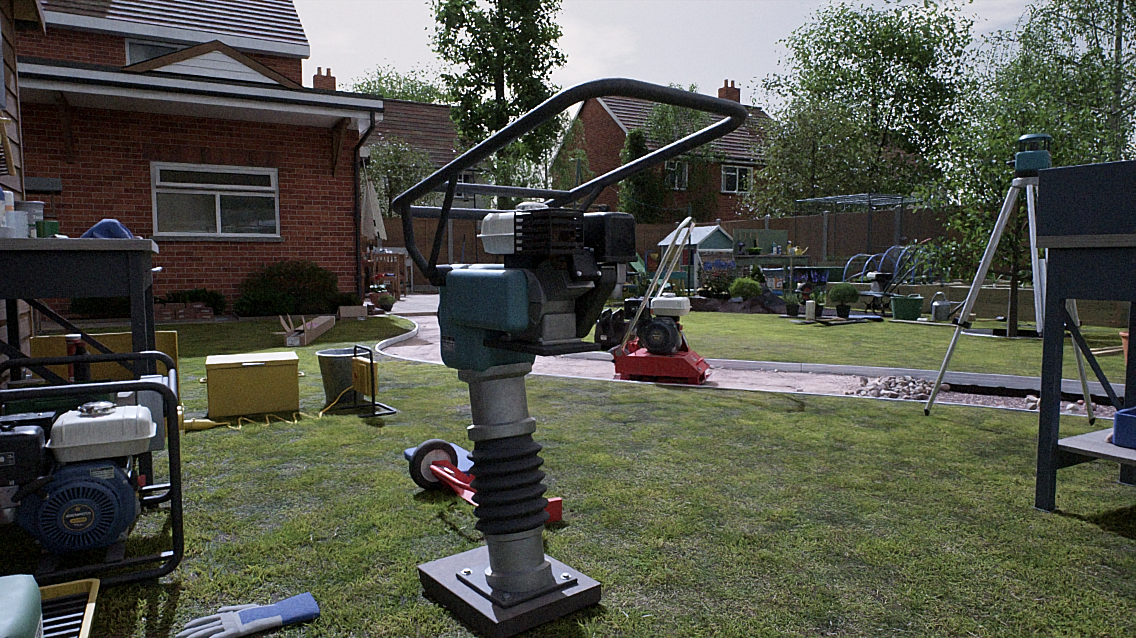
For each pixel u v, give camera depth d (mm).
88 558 1860
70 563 1802
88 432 1712
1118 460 2056
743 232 13624
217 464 2699
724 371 5359
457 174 1365
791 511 2197
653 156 1467
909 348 6189
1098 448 2141
